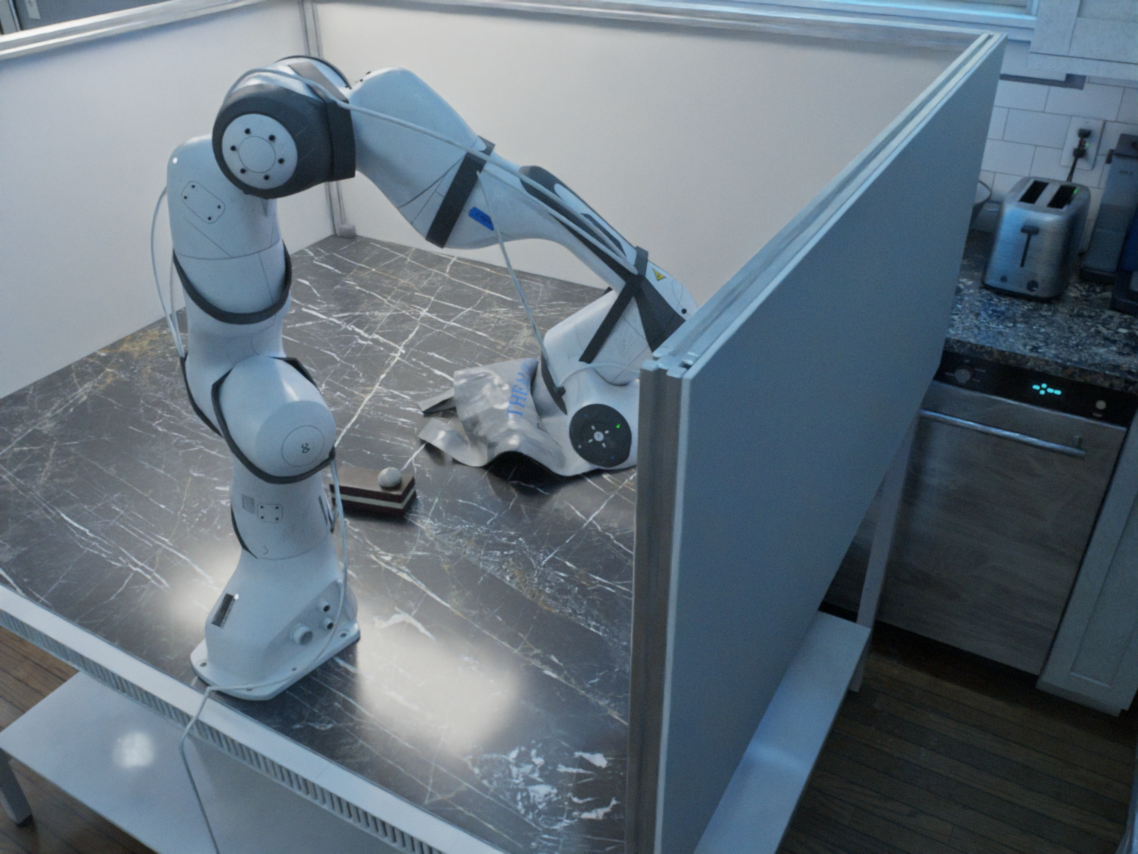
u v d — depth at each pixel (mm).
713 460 685
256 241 978
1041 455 1954
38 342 1822
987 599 2179
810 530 1092
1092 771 2116
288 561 1177
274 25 2121
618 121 1946
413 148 910
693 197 1945
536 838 1007
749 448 764
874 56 1648
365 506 1481
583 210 976
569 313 2058
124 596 1325
